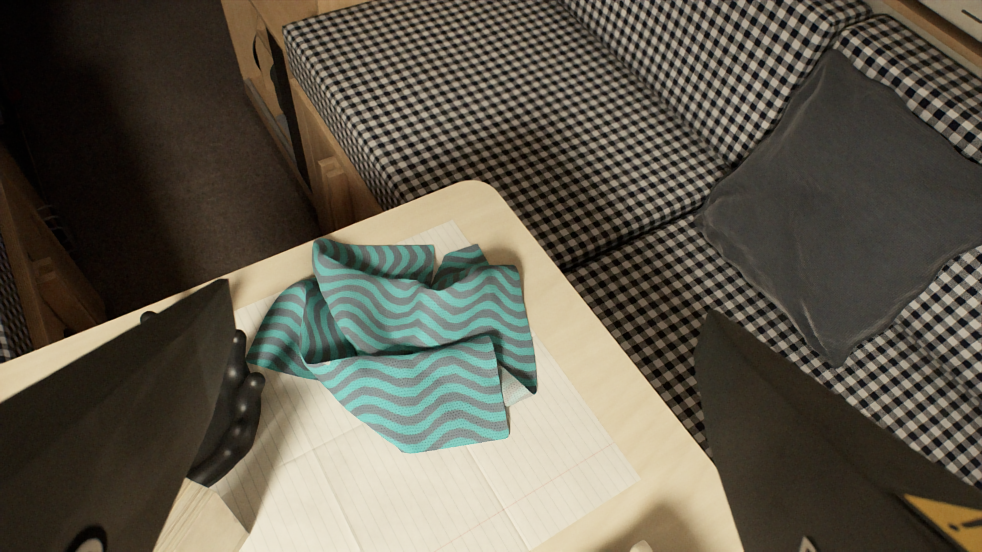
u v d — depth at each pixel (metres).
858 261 0.798
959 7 0.790
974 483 0.797
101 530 0.078
